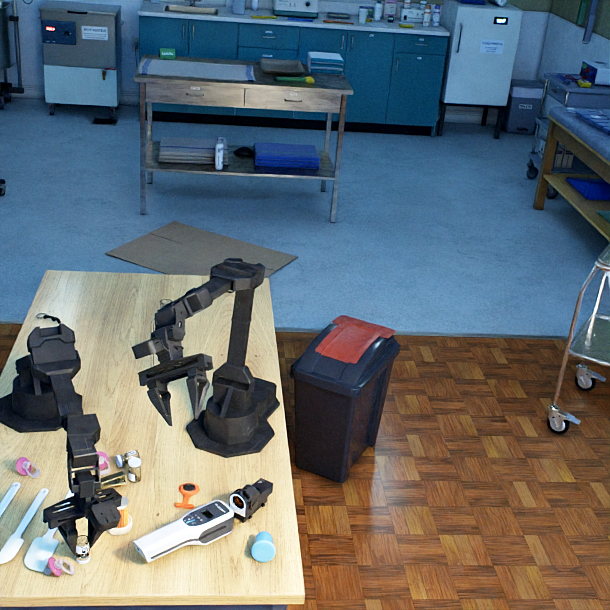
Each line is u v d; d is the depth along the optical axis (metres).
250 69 5.664
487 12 7.477
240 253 5.208
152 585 1.750
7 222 5.368
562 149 6.576
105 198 5.872
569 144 5.821
